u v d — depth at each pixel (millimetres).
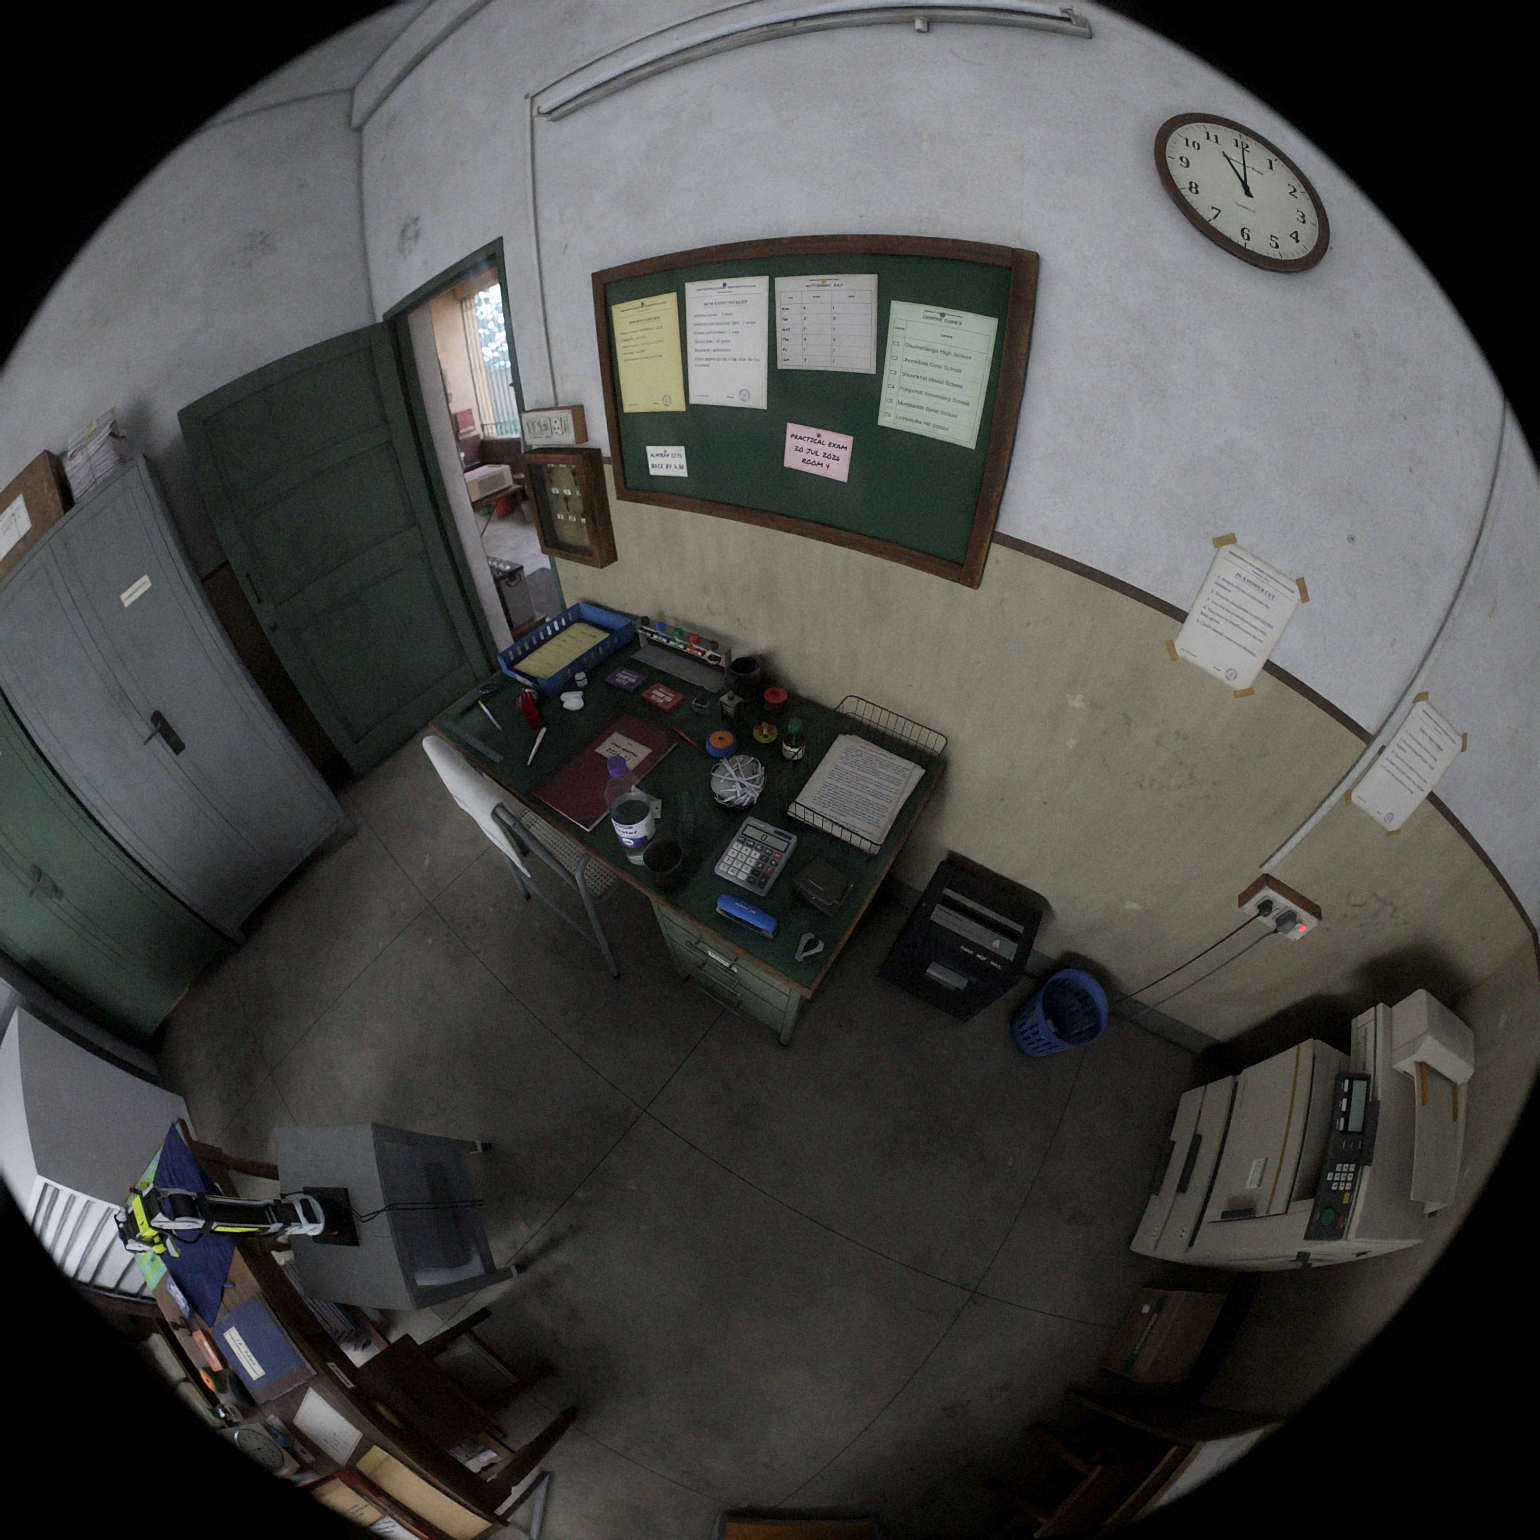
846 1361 736
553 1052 1425
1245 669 625
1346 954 649
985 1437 416
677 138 458
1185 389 427
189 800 1173
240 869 1457
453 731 1343
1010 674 985
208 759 1220
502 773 1229
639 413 1045
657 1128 1276
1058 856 1196
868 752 1241
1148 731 842
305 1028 1345
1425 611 264
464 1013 1489
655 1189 1144
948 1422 503
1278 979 859
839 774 1193
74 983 609
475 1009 1503
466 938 1687
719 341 812
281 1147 622
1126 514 634
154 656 894
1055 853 1197
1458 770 276
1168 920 1057
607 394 1034
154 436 676
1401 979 490
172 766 1074
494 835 1179
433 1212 802
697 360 869
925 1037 1451
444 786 2202
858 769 1203
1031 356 554
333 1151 659
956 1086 1329
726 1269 973
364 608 1892
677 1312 869
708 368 872
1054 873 1240
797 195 509
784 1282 941
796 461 933
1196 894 955
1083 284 410
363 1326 537
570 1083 1358
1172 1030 1265
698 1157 1217
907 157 369
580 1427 517
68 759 617
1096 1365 515
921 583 980
